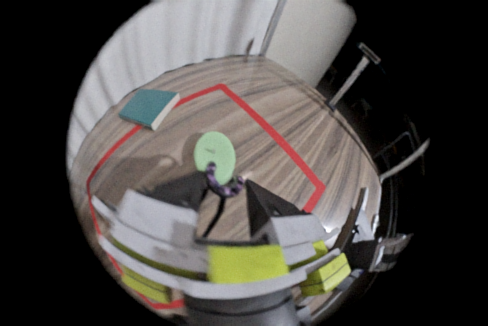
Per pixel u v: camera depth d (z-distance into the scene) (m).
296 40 0.573
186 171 0.188
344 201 0.233
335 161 0.281
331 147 0.301
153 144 0.191
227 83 0.316
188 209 0.053
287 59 0.763
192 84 0.288
